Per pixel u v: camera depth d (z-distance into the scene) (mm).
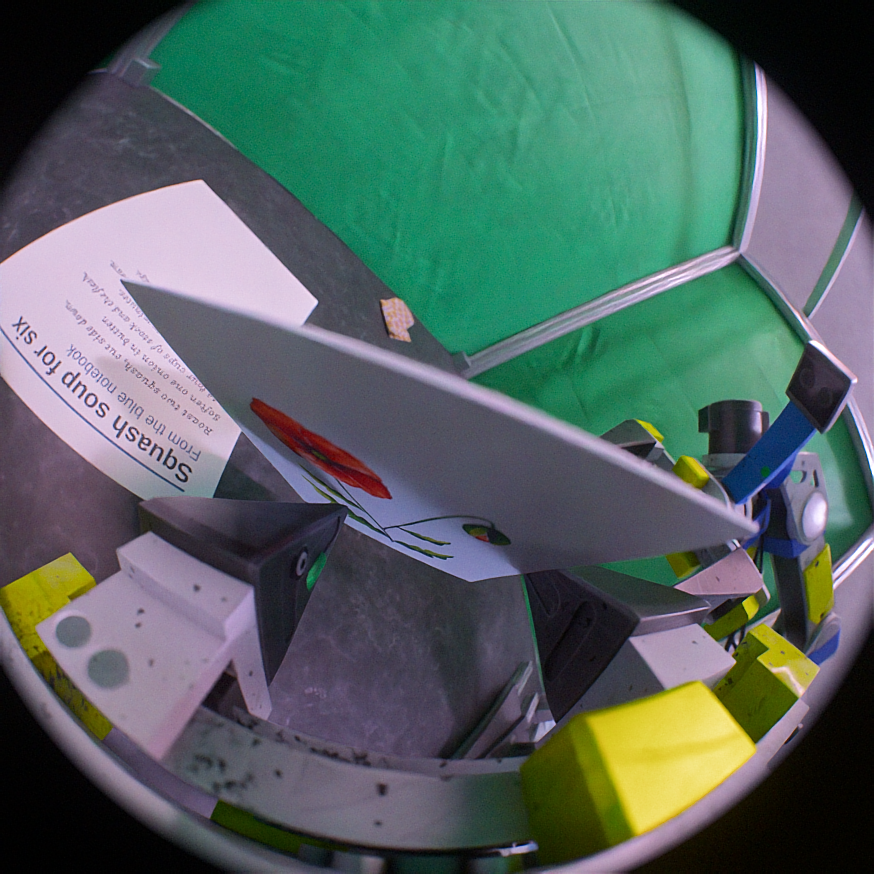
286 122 226
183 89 105
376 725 142
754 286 402
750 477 108
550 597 63
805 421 73
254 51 104
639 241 480
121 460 92
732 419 146
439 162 341
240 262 211
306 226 346
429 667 224
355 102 228
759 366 385
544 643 55
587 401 632
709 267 485
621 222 438
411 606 248
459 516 53
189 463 129
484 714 250
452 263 530
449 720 201
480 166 349
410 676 199
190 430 136
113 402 94
